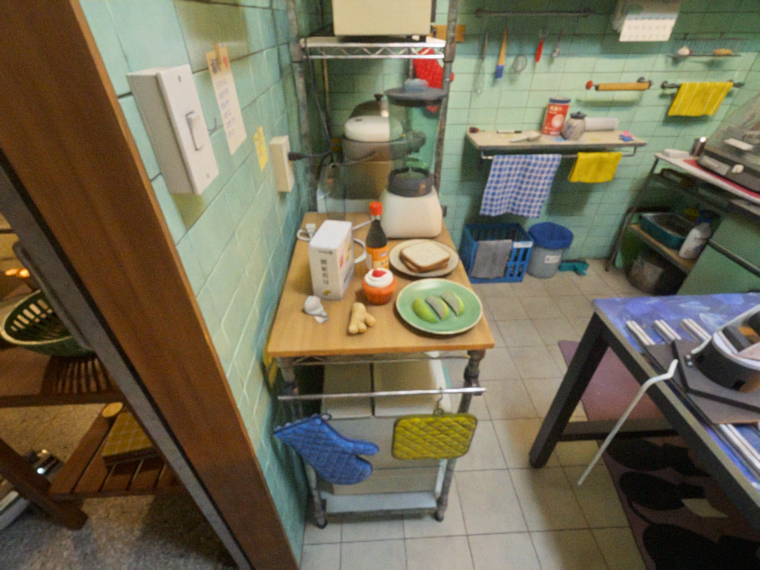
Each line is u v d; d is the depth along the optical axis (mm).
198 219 498
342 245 756
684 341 763
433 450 864
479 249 2133
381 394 730
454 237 2394
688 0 1706
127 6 358
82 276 439
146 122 376
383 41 1088
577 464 1369
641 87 1802
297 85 1003
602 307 917
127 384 568
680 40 1799
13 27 297
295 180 1214
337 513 1124
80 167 364
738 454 601
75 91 325
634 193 2273
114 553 1142
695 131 2066
